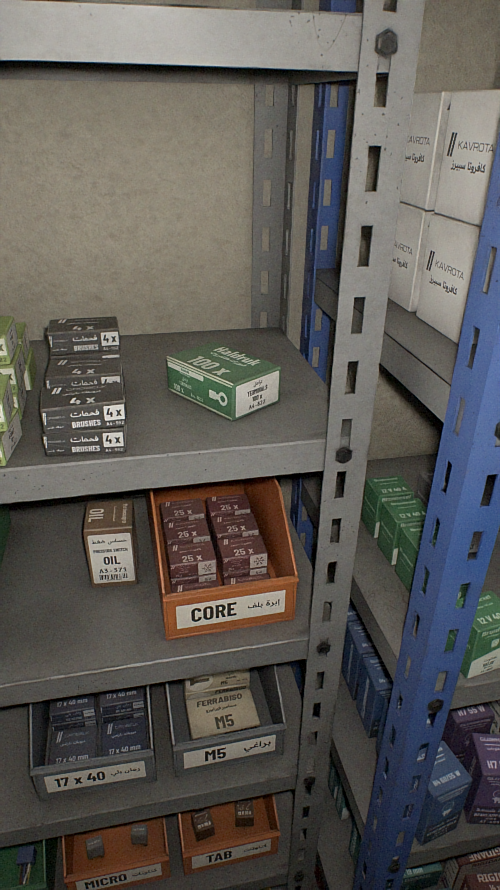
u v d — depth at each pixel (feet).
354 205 1.343
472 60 2.175
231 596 1.962
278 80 2.043
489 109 1.424
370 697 2.551
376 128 1.274
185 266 2.317
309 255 2.314
